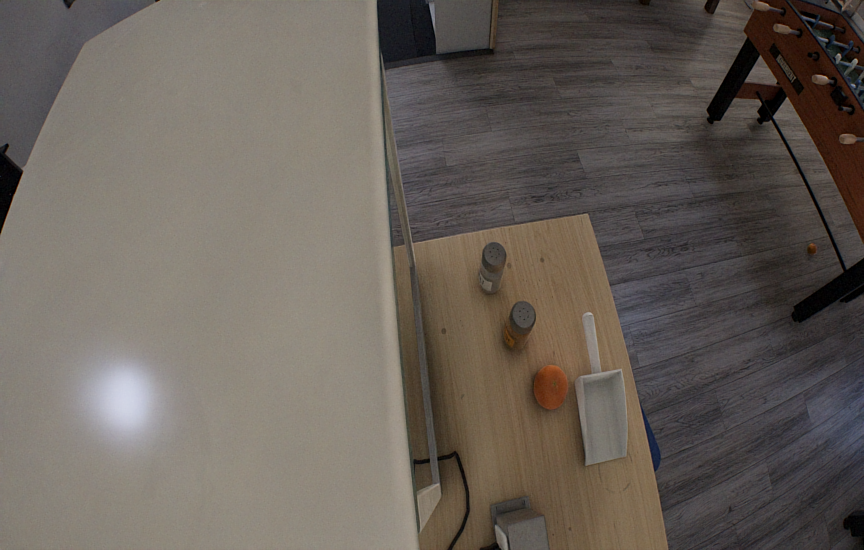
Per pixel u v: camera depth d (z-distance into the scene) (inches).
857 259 67.09
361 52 6.77
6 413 4.24
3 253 5.59
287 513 3.95
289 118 6.19
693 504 51.84
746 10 106.90
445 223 71.92
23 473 3.89
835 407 54.72
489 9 81.44
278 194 5.58
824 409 54.89
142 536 3.74
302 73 6.64
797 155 79.38
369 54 6.76
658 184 74.73
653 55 91.56
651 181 75.01
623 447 22.56
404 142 79.65
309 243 5.23
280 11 7.60
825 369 57.83
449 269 28.36
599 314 26.75
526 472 23.08
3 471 3.86
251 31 7.39
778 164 77.83
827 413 54.52
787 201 73.45
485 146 78.65
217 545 3.78
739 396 57.65
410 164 77.36
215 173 5.83
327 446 4.24
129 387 4.48
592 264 28.22
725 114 83.74
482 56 89.91
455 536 21.64
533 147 78.39
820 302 53.92
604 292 27.36
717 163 77.25
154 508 3.89
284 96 6.42
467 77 86.93
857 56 49.44
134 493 3.94
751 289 65.21
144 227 5.51
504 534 17.62
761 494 50.94
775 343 60.75
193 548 3.74
